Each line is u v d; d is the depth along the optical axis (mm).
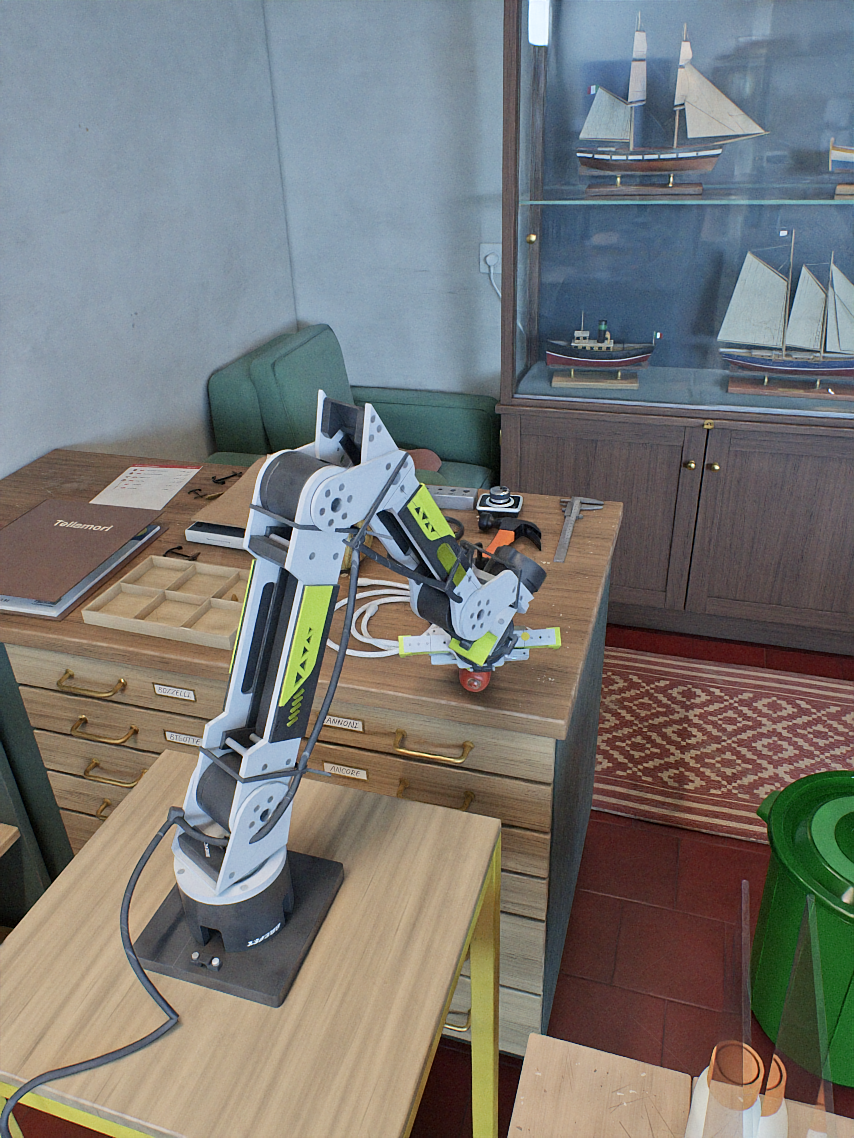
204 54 2209
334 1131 619
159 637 1198
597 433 2338
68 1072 658
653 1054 1493
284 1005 705
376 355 2859
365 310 2796
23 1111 1450
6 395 1710
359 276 2747
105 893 810
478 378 2790
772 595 2415
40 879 1491
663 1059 1485
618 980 1617
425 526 739
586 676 1346
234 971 717
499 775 1109
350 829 868
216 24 2244
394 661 1128
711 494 2323
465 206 2547
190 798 727
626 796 2010
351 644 1166
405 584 1284
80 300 1880
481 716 1045
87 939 767
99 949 758
